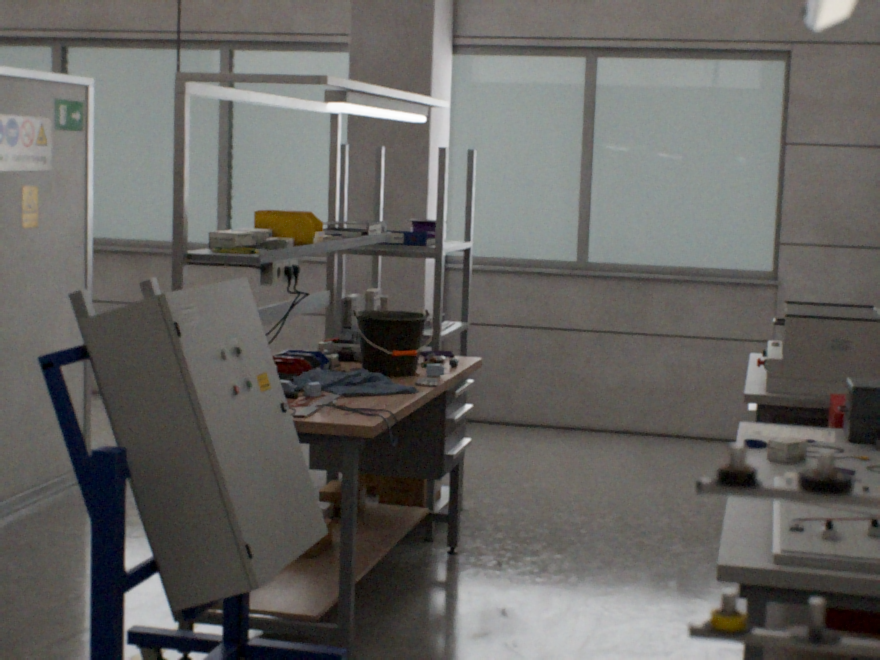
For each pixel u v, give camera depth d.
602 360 9.623
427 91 9.141
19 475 7.102
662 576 6.289
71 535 6.614
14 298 6.954
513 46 9.573
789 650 4.758
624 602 5.895
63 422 3.712
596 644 5.366
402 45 9.147
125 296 10.338
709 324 9.443
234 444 3.890
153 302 3.757
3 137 6.763
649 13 9.326
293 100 5.849
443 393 6.021
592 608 5.800
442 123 9.477
